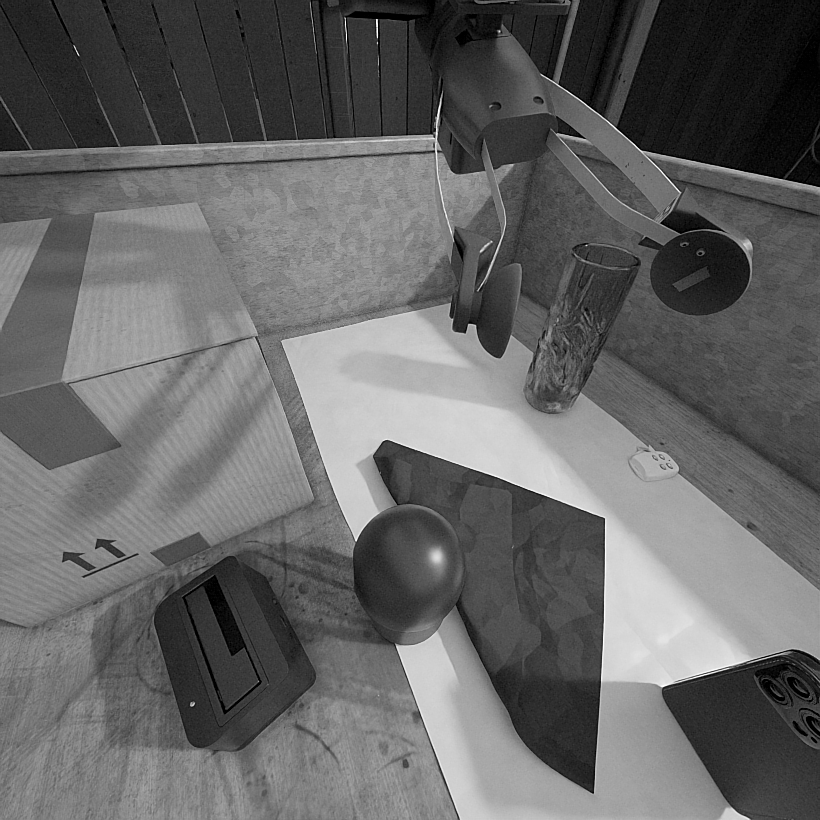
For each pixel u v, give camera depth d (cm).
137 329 27.6
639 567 40.9
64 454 26.1
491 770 28.8
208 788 27.8
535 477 49.3
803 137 235.0
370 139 59.0
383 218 69.0
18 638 34.5
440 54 21.5
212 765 28.7
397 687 32.6
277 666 27.6
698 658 34.5
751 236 47.4
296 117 132.2
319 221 64.2
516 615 35.2
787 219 43.9
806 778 22.0
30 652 33.8
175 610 30.5
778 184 43.2
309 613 36.8
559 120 177.7
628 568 40.8
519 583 39.2
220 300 31.2
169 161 49.8
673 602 38.3
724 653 35.0
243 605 30.6
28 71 100.0
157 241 40.6
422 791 28.0
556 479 49.4
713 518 45.7
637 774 28.9
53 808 26.9
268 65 120.2
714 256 16.0
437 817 27.0
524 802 27.5
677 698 30.6
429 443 53.5
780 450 51.5
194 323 28.4
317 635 35.4
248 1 109.3
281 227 62.2
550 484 48.7
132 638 34.8
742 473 51.1
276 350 69.6
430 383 63.4
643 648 35.2
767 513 46.5
